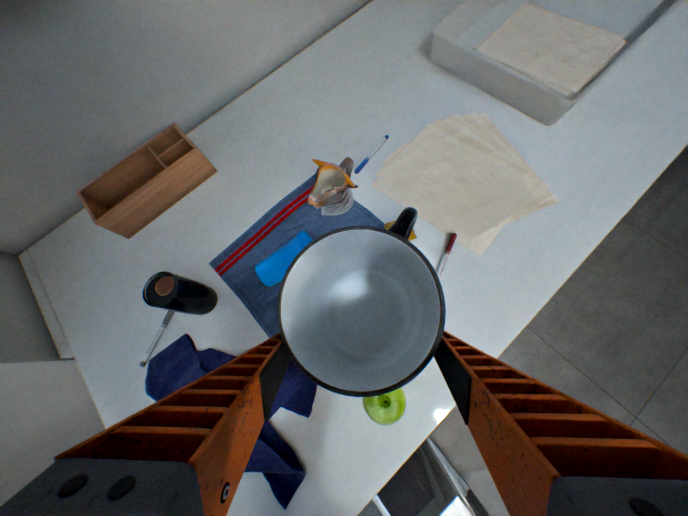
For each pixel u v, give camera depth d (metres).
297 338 0.134
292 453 0.440
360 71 0.744
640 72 0.633
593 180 0.553
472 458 1.153
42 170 0.583
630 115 0.596
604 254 1.381
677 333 1.224
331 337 0.199
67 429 0.745
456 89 0.681
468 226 0.545
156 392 0.483
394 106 0.685
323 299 0.202
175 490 0.052
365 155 0.642
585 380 1.203
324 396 0.472
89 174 0.648
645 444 0.058
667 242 1.366
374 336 0.202
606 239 1.406
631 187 0.539
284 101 0.738
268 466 0.419
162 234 0.631
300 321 0.151
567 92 0.557
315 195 0.551
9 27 0.431
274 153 0.677
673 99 0.598
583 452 0.059
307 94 0.737
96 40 0.506
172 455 0.067
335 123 0.689
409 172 0.607
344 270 0.199
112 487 0.051
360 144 0.656
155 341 0.532
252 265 0.575
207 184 0.668
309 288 0.166
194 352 0.511
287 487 0.426
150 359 0.514
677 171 1.490
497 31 0.642
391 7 0.826
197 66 0.648
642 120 0.588
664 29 0.670
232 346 0.521
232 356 0.508
